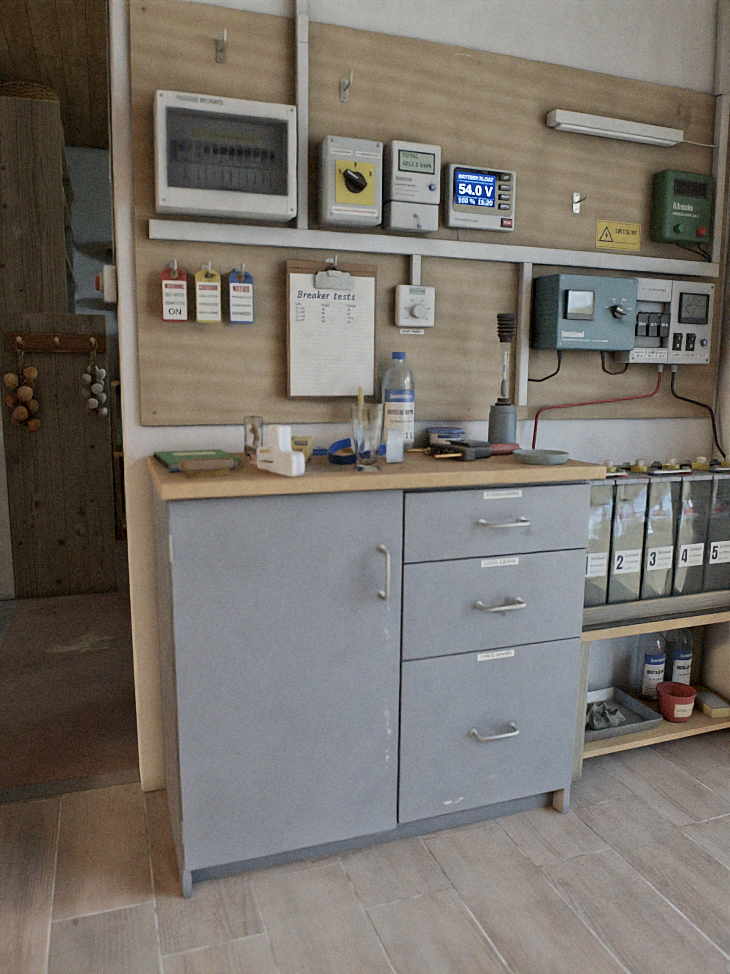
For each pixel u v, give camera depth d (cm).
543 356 198.9
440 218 182.7
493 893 147.9
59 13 278.3
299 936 135.9
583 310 186.7
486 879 152.2
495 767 163.8
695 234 201.9
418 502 146.7
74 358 325.5
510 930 137.8
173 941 134.1
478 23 179.1
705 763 198.0
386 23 171.6
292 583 140.4
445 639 153.9
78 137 434.0
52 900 143.9
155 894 146.4
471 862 157.6
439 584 151.3
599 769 195.3
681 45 199.4
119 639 286.5
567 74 188.0
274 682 142.4
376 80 171.8
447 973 127.5
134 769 193.1
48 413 325.5
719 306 216.4
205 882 150.3
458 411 192.9
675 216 198.7
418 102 176.1
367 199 166.9
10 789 182.3
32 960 128.4
